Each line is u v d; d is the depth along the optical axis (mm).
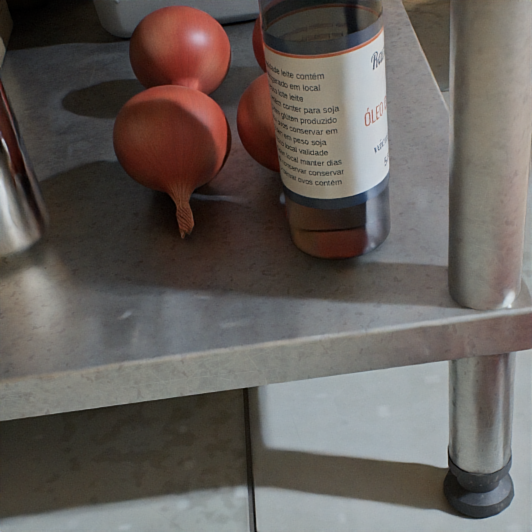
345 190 497
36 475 666
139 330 504
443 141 620
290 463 645
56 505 642
